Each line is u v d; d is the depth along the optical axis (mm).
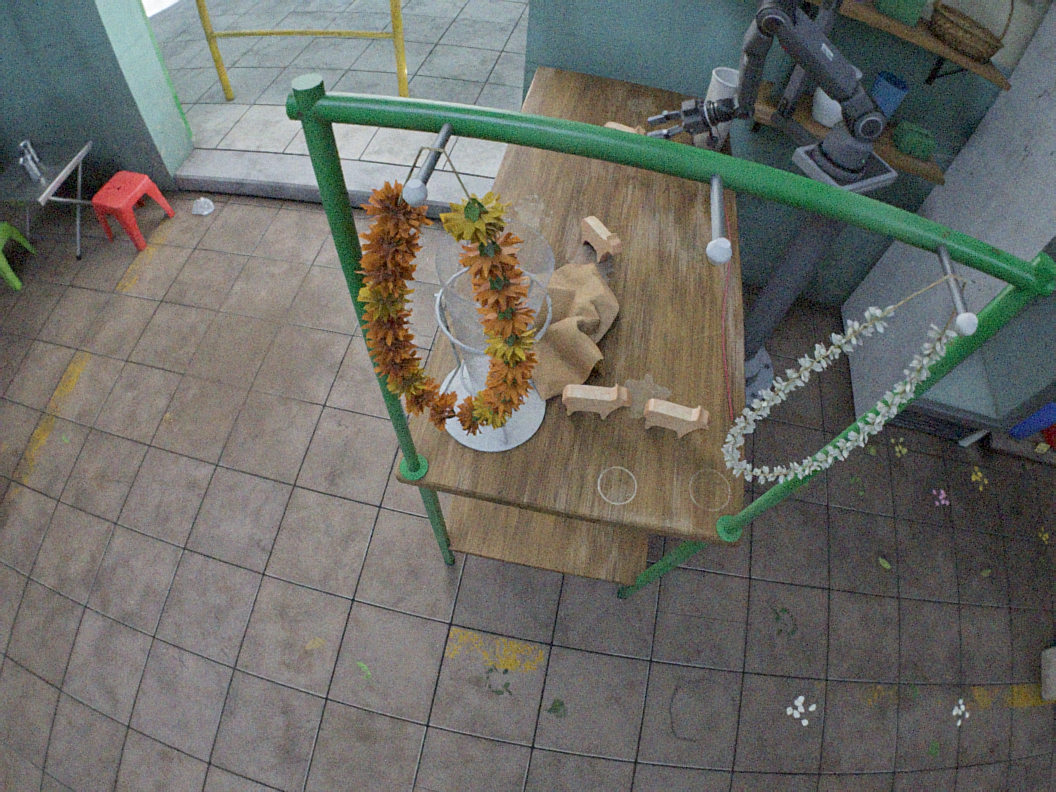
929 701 1458
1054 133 956
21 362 1799
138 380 1806
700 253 1181
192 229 2175
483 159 2330
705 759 1378
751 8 1259
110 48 1576
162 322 1934
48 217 2197
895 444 1915
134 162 2141
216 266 2079
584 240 1146
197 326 1935
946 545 1729
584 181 1265
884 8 1019
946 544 1730
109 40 1541
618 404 912
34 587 1407
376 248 366
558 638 1527
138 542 1534
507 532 1445
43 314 1916
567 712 1429
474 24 3004
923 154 1328
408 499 1691
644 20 1369
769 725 1428
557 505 887
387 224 342
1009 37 1031
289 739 1324
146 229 2167
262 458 1712
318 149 346
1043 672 1471
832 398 1990
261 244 2147
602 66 1530
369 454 1751
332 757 1315
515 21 3059
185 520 1588
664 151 310
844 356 2094
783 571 1659
